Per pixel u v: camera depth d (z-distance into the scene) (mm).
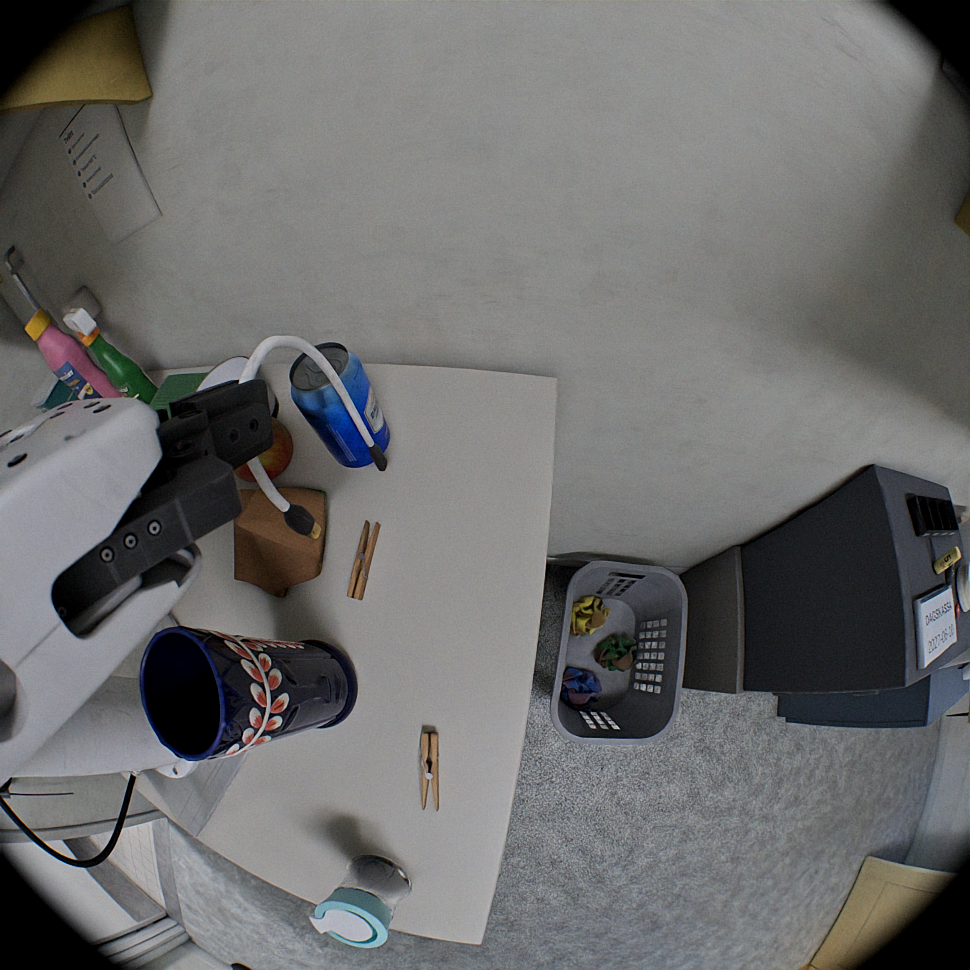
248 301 340
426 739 222
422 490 334
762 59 66
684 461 523
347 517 321
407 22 95
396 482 338
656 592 962
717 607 849
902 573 285
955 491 360
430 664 260
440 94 152
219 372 348
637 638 1027
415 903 143
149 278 285
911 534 312
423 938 467
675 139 154
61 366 279
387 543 309
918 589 266
